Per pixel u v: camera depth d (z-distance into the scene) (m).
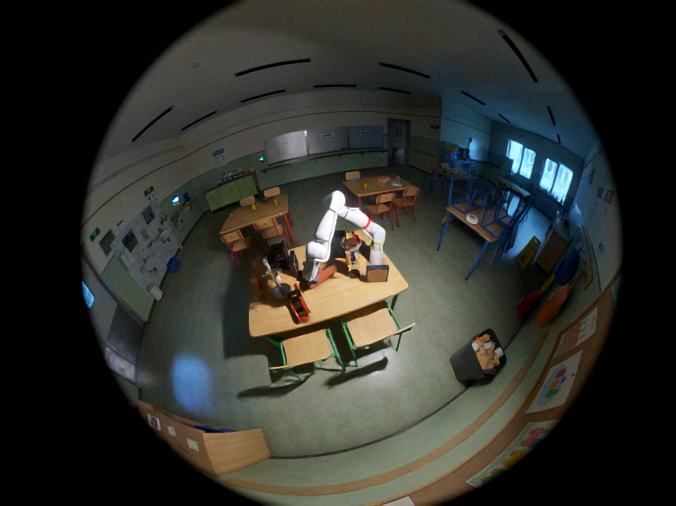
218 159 3.701
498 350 0.774
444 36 0.529
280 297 1.107
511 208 3.649
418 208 3.470
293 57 1.235
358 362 1.329
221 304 1.792
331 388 1.132
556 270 0.738
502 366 0.680
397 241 2.642
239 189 4.232
